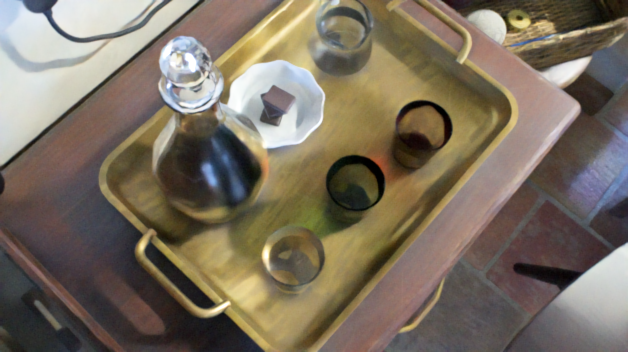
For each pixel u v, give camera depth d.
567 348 0.915
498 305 1.394
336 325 0.590
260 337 0.584
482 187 0.677
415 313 1.383
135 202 0.654
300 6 0.738
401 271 0.641
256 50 0.721
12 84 0.625
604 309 0.938
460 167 0.677
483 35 0.749
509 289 1.408
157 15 0.738
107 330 0.611
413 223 0.650
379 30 0.742
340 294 0.626
